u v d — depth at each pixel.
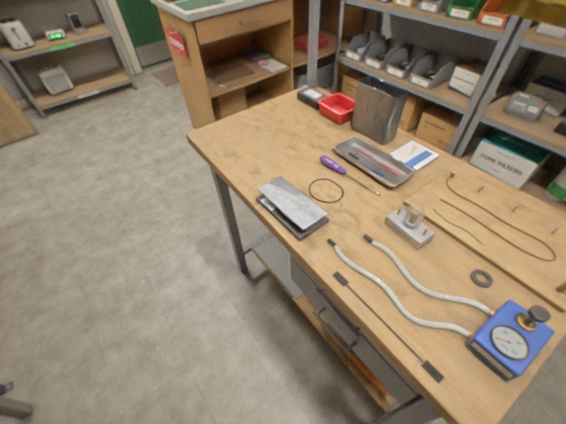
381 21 2.259
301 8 2.524
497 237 0.612
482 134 2.044
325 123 0.957
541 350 0.477
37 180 2.213
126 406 1.200
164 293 1.530
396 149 0.846
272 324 1.391
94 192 2.087
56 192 2.110
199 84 1.970
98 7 2.884
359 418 1.131
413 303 0.541
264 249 1.462
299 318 1.403
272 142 0.903
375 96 0.795
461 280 0.566
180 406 1.190
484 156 1.753
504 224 0.633
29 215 1.969
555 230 0.597
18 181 2.218
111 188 2.106
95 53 3.086
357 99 0.850
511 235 0.614
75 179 2.196
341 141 0.886
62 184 2.166
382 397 1.020
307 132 0.928
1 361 1.346
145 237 1.787
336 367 1.253
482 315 0.519
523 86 1.732
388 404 1.006
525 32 1.287
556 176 1.772
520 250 0.589
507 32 1.337
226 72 2.215
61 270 1.661
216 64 2.335
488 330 0.464
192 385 1.238
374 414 1.136
